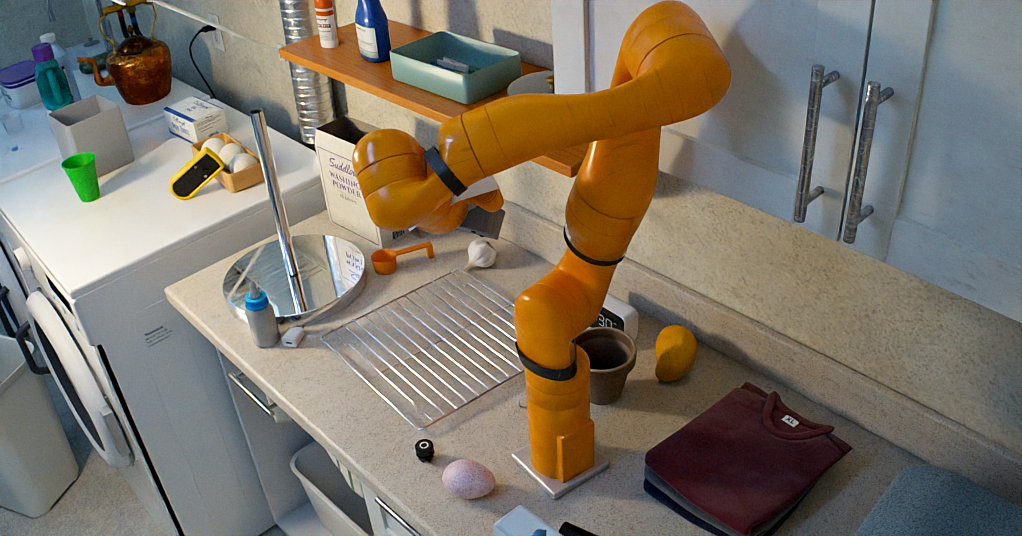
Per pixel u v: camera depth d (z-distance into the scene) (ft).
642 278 5.347
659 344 4.978
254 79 8.362
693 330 5.208
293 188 6.734
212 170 6.636
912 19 2.429
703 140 3.292
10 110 8.681
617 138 3.178
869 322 4.287
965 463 4.098
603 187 3.247
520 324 3.918
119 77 8.119
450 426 4.787
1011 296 2.568
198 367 6.770
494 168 2.943
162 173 7.107
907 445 4.338
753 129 3.092
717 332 5.060
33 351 7.855
